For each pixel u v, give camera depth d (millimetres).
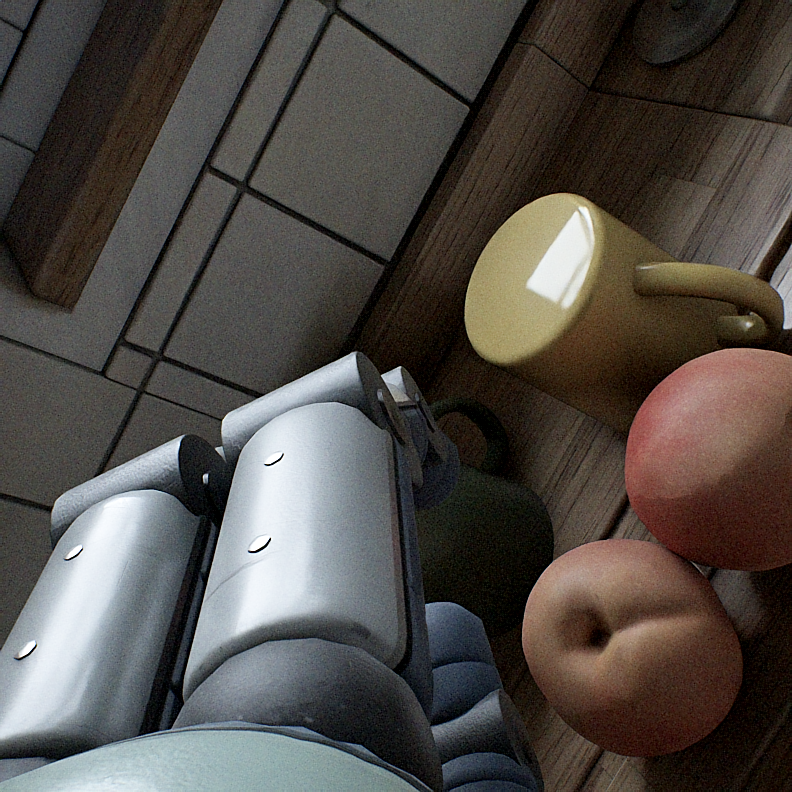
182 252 498
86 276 456
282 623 67
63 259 447
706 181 458
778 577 363
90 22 537
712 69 479
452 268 553
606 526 436
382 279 572
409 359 563
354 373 103
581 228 372
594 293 359
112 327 507
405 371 143
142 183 485
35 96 539
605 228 367
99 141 439
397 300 544
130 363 508
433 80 532
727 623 338
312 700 59
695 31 488
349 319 559
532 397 502
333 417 97
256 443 98
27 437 497
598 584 333
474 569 426
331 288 546
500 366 388
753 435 312
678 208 466
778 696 348
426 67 522
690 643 321
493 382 531
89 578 89
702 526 323
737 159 447
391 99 518
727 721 360
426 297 552
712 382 328
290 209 518
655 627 322
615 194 504
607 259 361
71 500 110
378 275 557
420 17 509
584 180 527
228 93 488
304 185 514
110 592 86
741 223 433
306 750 51
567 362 375
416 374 570
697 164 466
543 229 390
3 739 71
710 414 321
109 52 484
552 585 345
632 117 514
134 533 95
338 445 91
